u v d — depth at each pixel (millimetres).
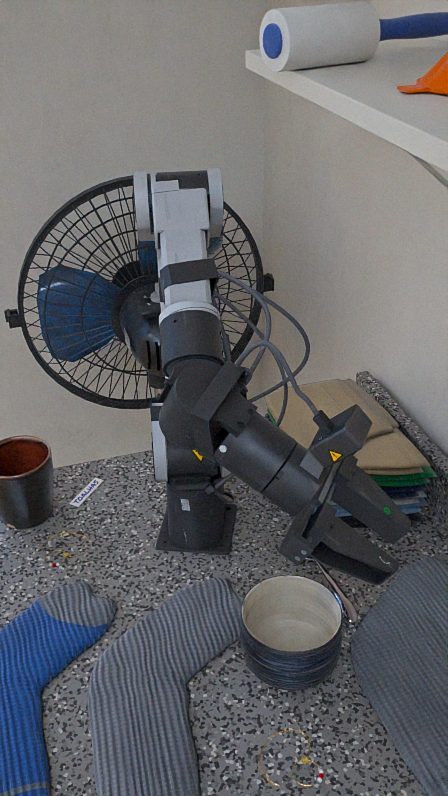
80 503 1010
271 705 750
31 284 1468
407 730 714
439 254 927
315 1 1139
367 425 647
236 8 1321
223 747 714
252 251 1373
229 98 1396
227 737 722
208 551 926
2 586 890
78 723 738
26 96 1297
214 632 814
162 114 1376
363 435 635
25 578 900
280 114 1350
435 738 705
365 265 1126
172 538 941
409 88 608
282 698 757
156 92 1354
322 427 639
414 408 1054
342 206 1168
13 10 1227
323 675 739
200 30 1322
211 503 902
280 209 1431
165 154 1414
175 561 919
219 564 913
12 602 869
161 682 762
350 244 1163
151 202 788
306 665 720
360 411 650
